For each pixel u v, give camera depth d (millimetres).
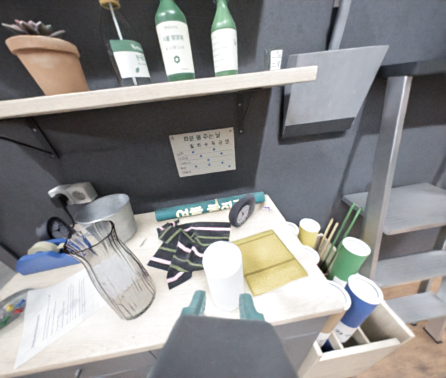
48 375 317
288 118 475
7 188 511
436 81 502
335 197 703
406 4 398
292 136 516
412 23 419
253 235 449
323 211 739
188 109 458
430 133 595
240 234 465
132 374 376
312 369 516
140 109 444
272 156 566
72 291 368
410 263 625
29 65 266
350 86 439
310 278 339
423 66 373
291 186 643
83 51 371
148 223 552
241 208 447
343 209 749
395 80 419
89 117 439
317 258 512
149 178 552
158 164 531
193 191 600
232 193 626
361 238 617
